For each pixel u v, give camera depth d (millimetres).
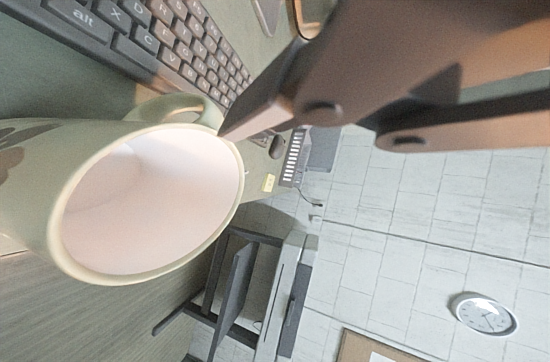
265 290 1521
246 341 1198
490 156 1138
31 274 595
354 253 1330
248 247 1227
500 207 1095
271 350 1025
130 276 62
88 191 132
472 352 1064
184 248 96
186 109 136
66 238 84
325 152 1032
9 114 95
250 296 1559
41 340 659
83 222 113
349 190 1391
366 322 1256
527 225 1048
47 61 102
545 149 1059
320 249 1412
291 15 426
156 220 123
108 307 869
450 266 1141
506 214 1083
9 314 570
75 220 114
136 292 1001
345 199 1393
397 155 1309
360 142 1404
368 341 1220
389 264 1250
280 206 1561
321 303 1366
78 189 127
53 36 99
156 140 124
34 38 97
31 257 586
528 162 1077
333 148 1019
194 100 119
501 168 1114
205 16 176
